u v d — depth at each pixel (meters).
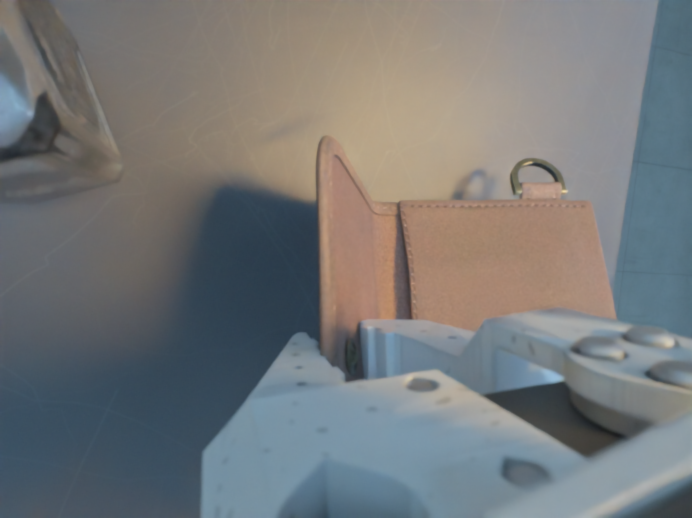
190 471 0.170
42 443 0.153
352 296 0.123
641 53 0.219
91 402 0.156
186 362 0.165
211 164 0.161
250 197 0.167
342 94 0.174
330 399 0.056
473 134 0.194
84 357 0.154
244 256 0.168
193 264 0.162
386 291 0.159
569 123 0.210
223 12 0.157
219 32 0.158
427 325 0.117
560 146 0.209
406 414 0.052
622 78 0.217
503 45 0.194
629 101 0.220
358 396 0.057
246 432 0.051
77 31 0.144
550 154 0.208
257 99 0.164
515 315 0.078
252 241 0.168
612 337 0.065
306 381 0.081
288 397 0.057
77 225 0.150
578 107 0.210
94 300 0.153
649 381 0.050
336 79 0.173
